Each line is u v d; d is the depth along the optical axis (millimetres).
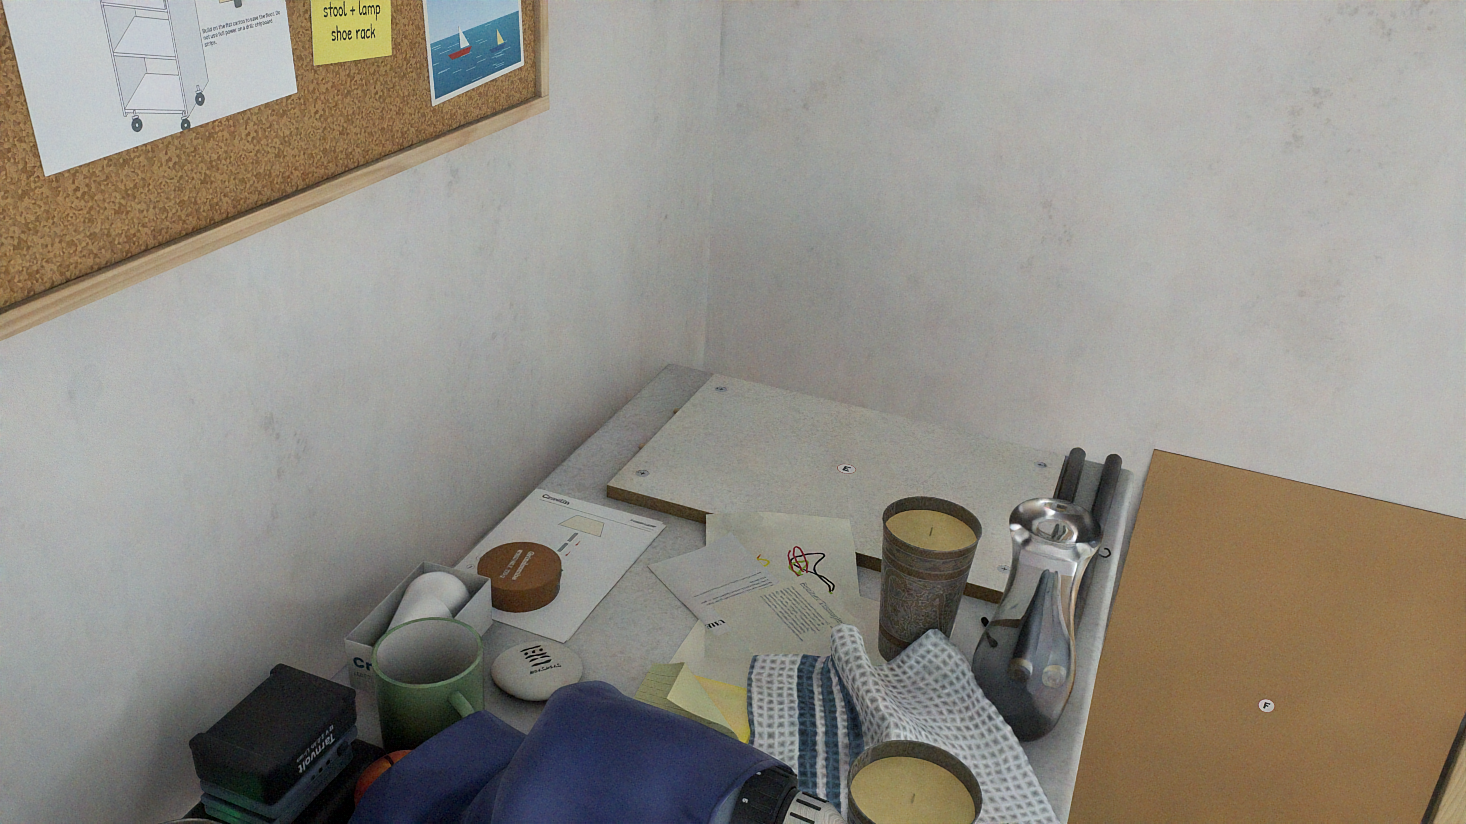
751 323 1730
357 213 945
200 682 897
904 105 1512
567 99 1219
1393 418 1455
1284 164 1379
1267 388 1496
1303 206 1391
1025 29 1420
